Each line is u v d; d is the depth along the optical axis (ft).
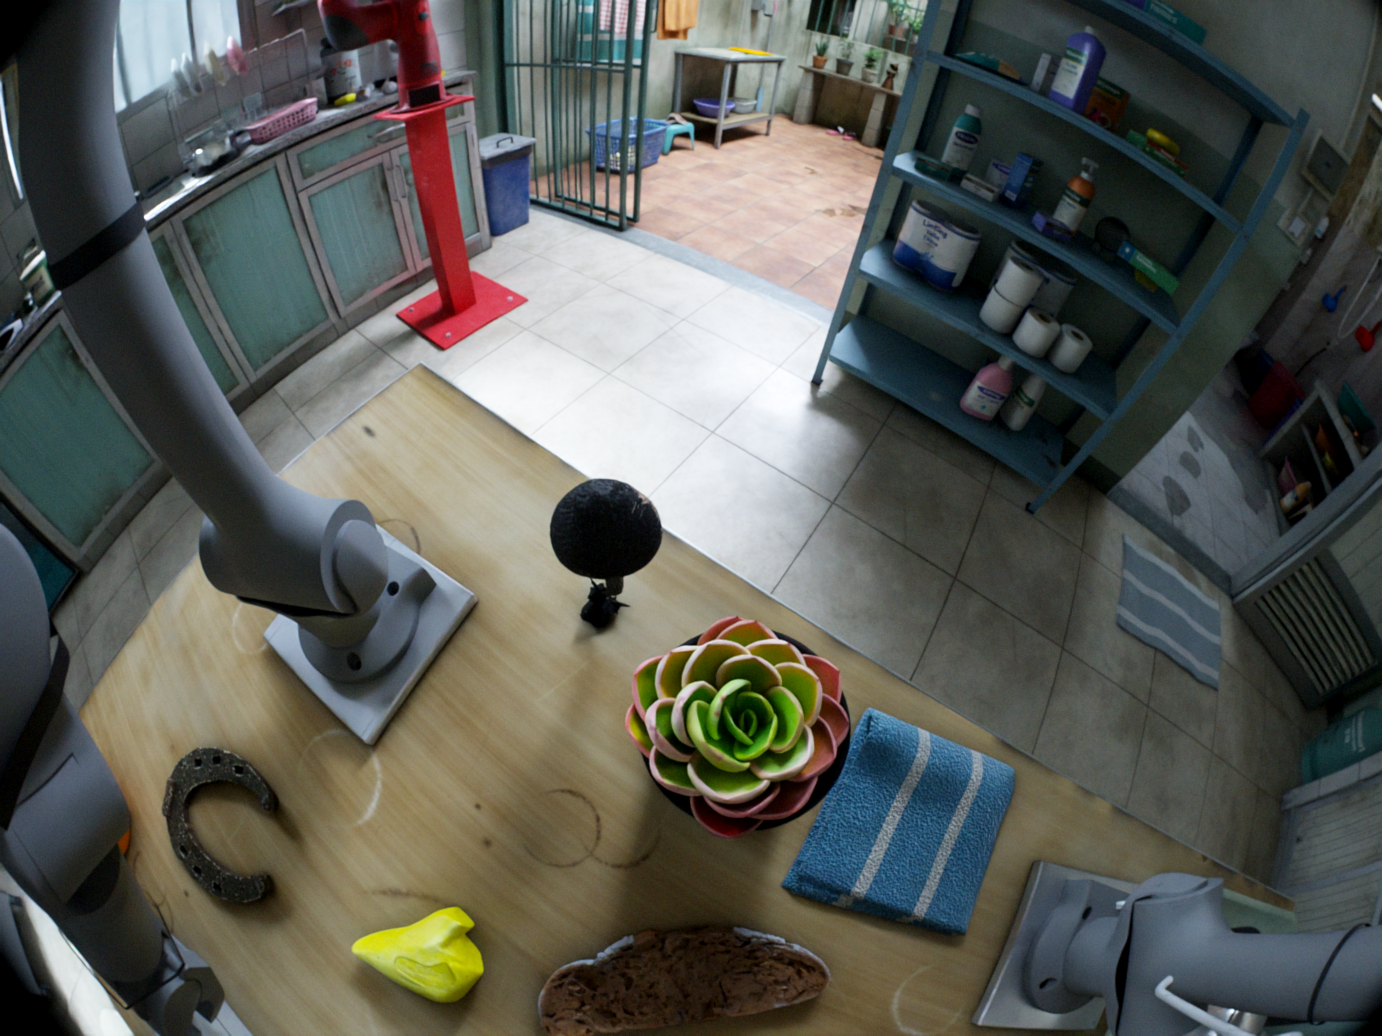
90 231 0.204
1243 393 8.298
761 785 0.684
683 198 8.121
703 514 4.362
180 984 0.210
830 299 6.579
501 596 1.199
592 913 0.816
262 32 2.570
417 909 0.746
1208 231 2.596
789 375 5.521
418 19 2.684
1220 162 2.171
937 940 0.811
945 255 3.972
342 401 4.663
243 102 2.914
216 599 1.034
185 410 0.449
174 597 0.997
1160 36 1.526
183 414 0.448
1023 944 0.757
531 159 7.929
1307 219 1.782
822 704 0.828
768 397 5.275
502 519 1.322
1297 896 1.627
